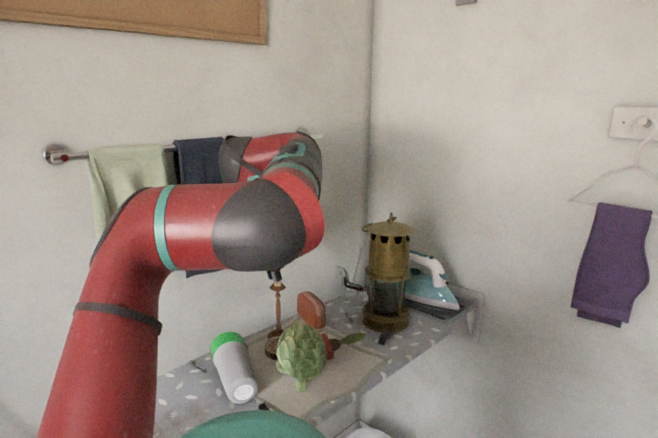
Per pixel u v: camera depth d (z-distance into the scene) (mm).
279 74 1175
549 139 1078
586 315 1068
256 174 853
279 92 1189
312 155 689
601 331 1084
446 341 1445
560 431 1218
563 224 1097
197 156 971
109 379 399
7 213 809
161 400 856
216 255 471
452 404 1482
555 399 1209
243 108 1121
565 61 1014
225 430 194
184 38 970
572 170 1055
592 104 993
